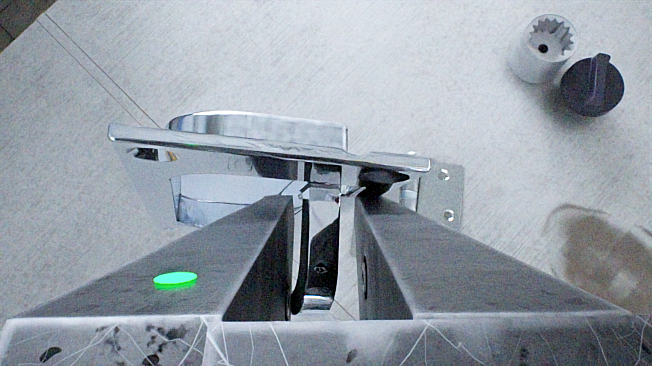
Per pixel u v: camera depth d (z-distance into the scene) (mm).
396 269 61
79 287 56
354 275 450
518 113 471
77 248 469
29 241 473
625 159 457
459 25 492
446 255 68
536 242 447
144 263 66
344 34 497
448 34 491
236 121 117
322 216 122
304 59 494
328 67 491
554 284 54
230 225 94
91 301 51
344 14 501
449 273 59
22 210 479
